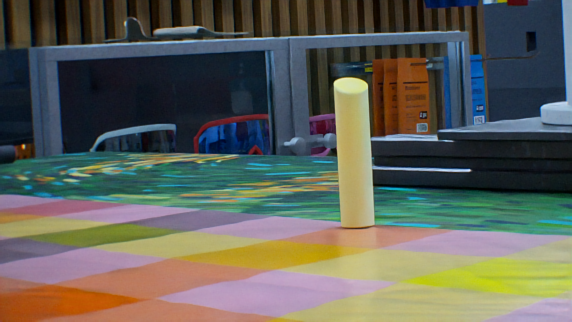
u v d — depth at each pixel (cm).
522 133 70.5
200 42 188.4
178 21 247.6
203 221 66.1
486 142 73.9
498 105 463.1
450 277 45.8
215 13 256.5
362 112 60.4
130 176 95.3
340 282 46.3
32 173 102.2
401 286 44.7
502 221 61.1
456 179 75.6
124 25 236.3
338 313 40.8
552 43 444.8
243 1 259.6
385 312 40.6
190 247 57.0
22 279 50.3
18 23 218.4
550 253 50.4
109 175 97.0
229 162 103.6
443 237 56.2
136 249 56.8
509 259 49.5
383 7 293.4
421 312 40.3
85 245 58.6
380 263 50.1
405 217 64.4
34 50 168.9
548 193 71.3
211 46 190.1
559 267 47.2
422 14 305.2
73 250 57.3
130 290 46.8
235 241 58.4
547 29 445.7
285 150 202.2
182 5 247.2
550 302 40.6
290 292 44.9
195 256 53.9
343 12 285.1
